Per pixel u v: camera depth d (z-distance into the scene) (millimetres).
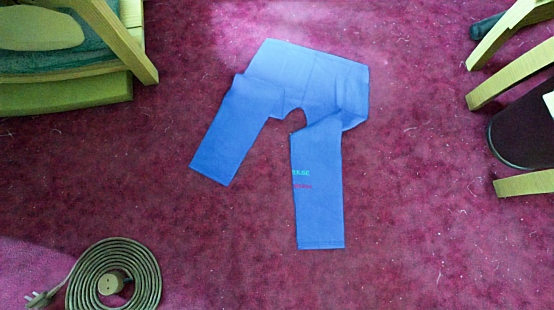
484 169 864
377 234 819
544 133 689
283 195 843
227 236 816
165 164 863
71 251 803
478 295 782
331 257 804
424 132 890
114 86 873
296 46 954
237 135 882
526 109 726
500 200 842
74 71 801
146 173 856
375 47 958
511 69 737
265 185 850
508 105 913
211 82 925
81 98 863
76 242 809
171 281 787
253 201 839
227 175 853
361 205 838
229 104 897
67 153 869
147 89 919
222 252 806
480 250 809
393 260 803
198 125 892
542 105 681
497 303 778
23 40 742
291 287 786
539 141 710
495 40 822
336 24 977
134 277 784
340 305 775
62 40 748
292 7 992
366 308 774
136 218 826
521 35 970
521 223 827
